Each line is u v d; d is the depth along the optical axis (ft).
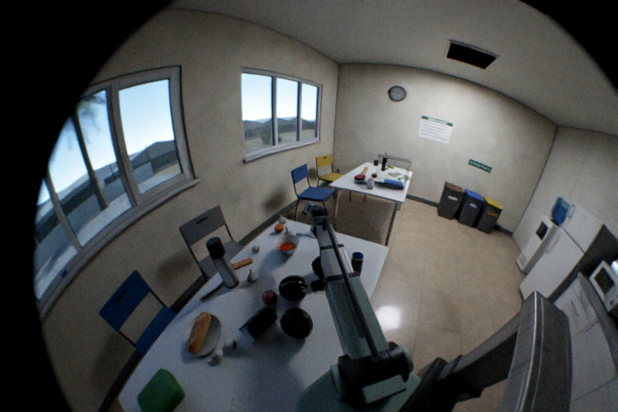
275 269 2.947
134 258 2.640
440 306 5.560
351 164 11.901
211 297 2.362
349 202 10.598
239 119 4.331
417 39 3.337
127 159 1.657
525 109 5.100
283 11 1.831
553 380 0.362
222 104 3.442
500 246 8.977
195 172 3.800
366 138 10.365
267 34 2.801
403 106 8.252
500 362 0.895
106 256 1.801
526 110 5.102
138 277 2.204
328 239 2.027
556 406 0.276
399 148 10.106
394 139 9.832
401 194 6.003
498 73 3.508
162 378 1.135
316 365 1.900
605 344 1.347
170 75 1.478
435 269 6.883
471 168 9.087
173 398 1.063
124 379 1.999
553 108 3.222
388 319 5.121
